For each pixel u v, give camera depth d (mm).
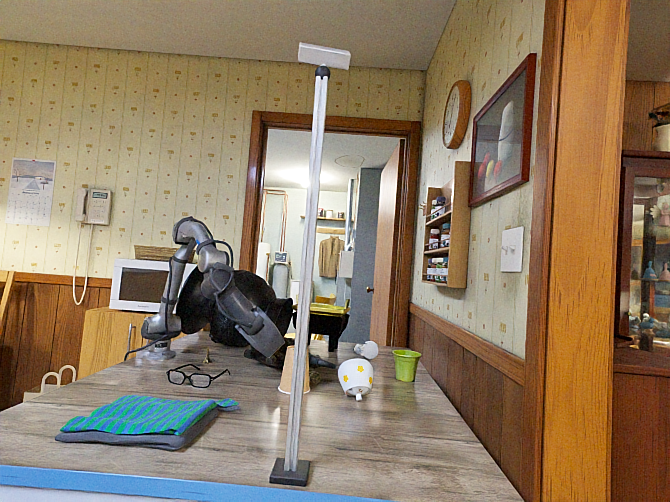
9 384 2421
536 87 939
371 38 2177
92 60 2521
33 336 2434
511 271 983
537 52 951
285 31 2175
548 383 793
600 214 809
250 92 2486
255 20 2100
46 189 2481
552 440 787
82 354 1974
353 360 1031
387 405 997
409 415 940
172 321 1307
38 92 2517
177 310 1455
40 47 2533
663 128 2181
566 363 794
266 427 810
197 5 2020
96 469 617
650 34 2000
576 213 810
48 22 2301
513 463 914
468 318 1296
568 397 790
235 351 1454
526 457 825
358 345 1544
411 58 2347
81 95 2510
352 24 2068
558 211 811
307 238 647
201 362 1270
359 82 2473
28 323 2439
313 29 2137
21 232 2471
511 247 970
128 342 1928
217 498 600
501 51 1190
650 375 887
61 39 2472
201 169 2467
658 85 2428
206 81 2497
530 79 949
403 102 2460
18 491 623
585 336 796
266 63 2494
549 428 788
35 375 2421
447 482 653
